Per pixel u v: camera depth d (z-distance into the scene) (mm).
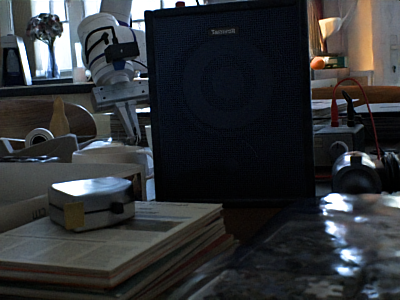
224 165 697
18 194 812
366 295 331
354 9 2804
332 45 2821
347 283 380
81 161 804
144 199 718
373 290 335
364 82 2841
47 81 3754
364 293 334
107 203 473
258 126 680
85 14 3812
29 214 537
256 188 697
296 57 673
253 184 697
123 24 1647
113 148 889
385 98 1753
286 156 675
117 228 472
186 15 691
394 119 1219
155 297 412
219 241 515
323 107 1305
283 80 673
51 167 783
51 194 503
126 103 1411
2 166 820
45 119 1608
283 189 679
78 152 859
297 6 659
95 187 488
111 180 518
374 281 367
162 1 3542
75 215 459
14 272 396
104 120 2881
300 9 656
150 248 416
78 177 766
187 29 702
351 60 2971
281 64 673
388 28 2810
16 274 395
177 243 457
